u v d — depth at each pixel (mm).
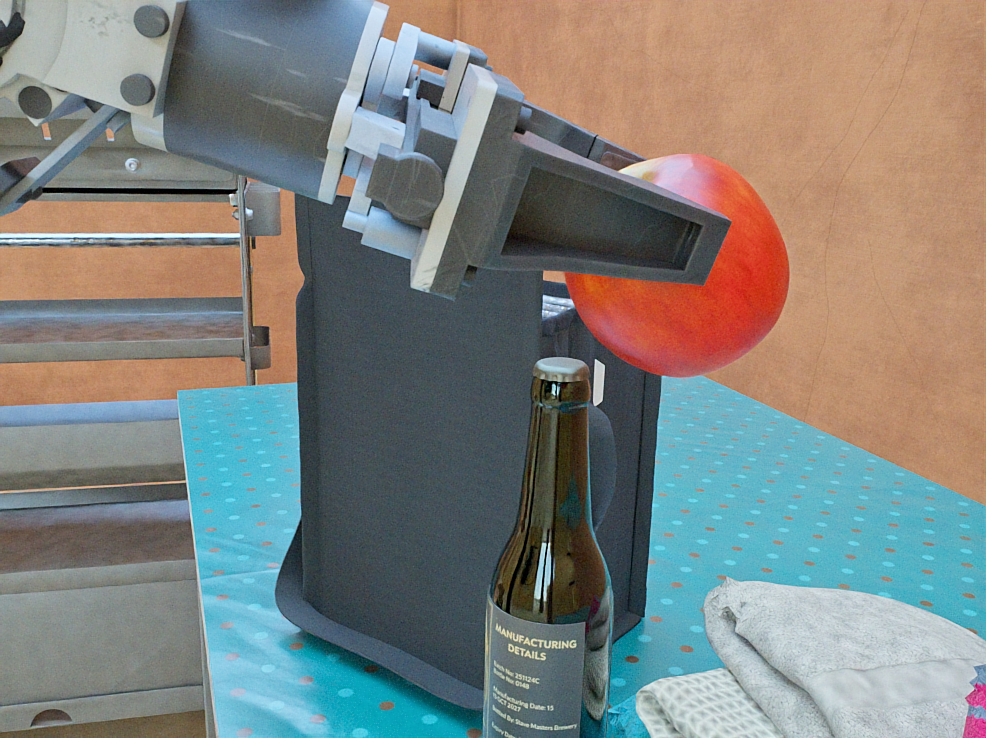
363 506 600
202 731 1676
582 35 2206
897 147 1305
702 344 259
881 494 900
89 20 215
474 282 512
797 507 863
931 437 1281
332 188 249
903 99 1290
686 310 252
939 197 1242
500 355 509
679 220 236
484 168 192
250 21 227
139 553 1564
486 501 535
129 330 1564
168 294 2932
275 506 835
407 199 183
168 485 1786
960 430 1234
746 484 917
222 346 1400
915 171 1278
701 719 455
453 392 535
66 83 219
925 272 1272
